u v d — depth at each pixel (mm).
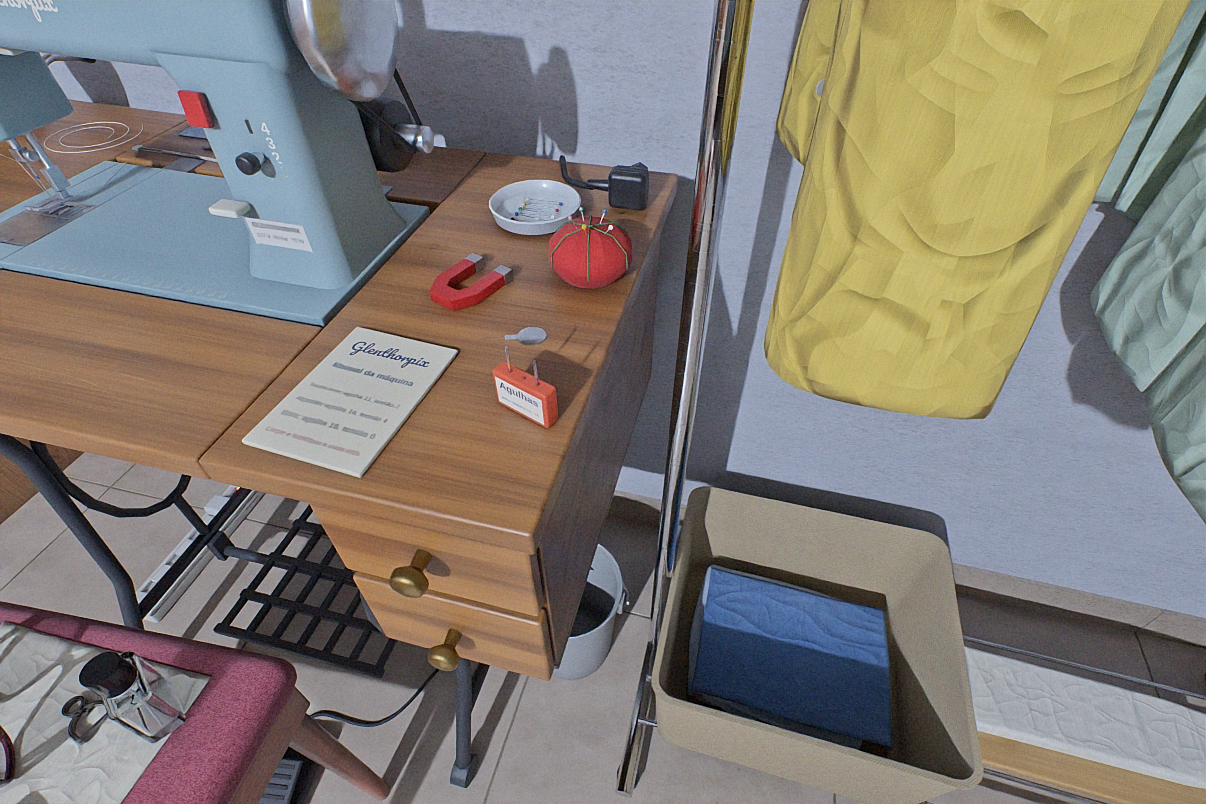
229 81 408
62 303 491
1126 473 868
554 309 484
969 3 176
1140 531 934
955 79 186
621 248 490
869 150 222
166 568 1140
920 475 970
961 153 194
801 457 1011
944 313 229
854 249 240
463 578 431
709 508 1002
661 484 1158
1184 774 784
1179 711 834
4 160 669
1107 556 987
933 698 831
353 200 501
